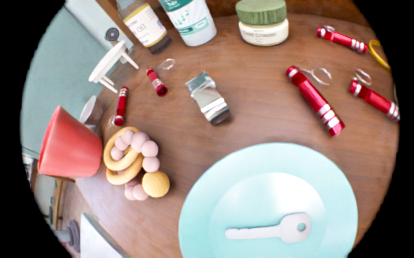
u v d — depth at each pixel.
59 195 1.174
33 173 0.824
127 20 0.167
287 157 0.088
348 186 0.057
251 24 0.134
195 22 0.166
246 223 0.086
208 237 0.089
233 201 0.097
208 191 0.099
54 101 0.295
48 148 0.093
